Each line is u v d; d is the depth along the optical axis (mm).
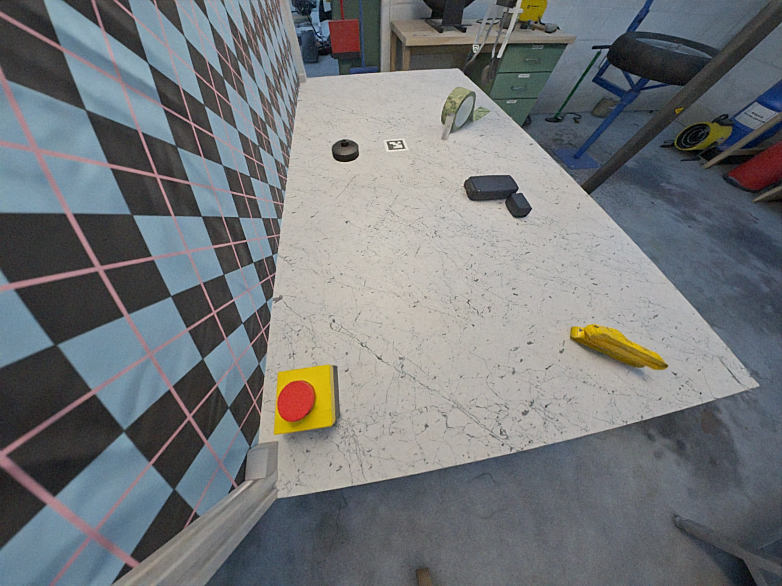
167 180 171
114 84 135
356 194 469
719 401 838
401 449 242
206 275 203
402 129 617
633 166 1705
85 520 93
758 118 1479
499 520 683
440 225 419
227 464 192
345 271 367
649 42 1204
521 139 586
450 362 290
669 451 760
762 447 748
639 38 1199
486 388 273
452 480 740
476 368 285
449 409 261
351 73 1717
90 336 109
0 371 77
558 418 254
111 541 101
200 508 156
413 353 296
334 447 243
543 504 700
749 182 1511
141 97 154
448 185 482
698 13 1536
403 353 296
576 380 275
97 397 108
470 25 1251
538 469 750
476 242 396
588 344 292
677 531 647
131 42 148
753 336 973
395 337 308
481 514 692
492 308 329
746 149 1545
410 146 569
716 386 266
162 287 156
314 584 614
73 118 111
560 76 1896
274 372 285
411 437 247
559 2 1446
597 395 265
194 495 153
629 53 1094
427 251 387
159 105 170
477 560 636
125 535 107
